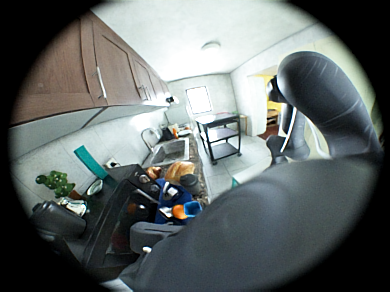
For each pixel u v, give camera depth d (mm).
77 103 98
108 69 183
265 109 1950
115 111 360
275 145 329
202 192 390
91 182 242
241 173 601
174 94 2278
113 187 202
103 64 139
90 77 111
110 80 219
